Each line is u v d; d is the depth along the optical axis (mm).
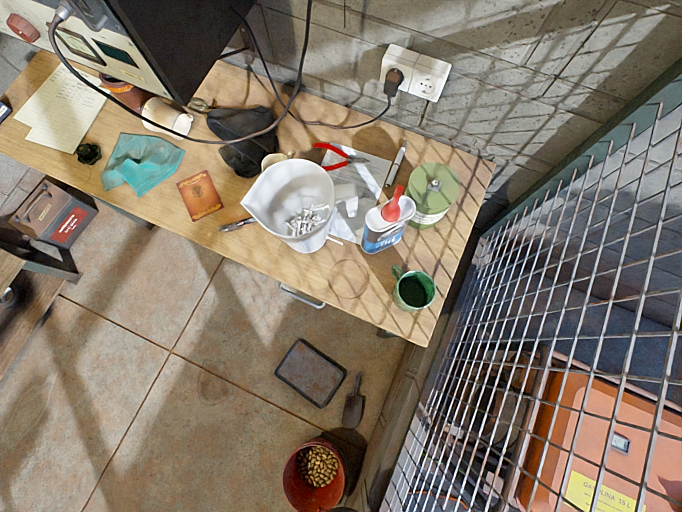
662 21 465
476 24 574
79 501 1372
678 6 446
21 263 1331
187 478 1385
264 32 800
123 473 1395
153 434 1430
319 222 803
